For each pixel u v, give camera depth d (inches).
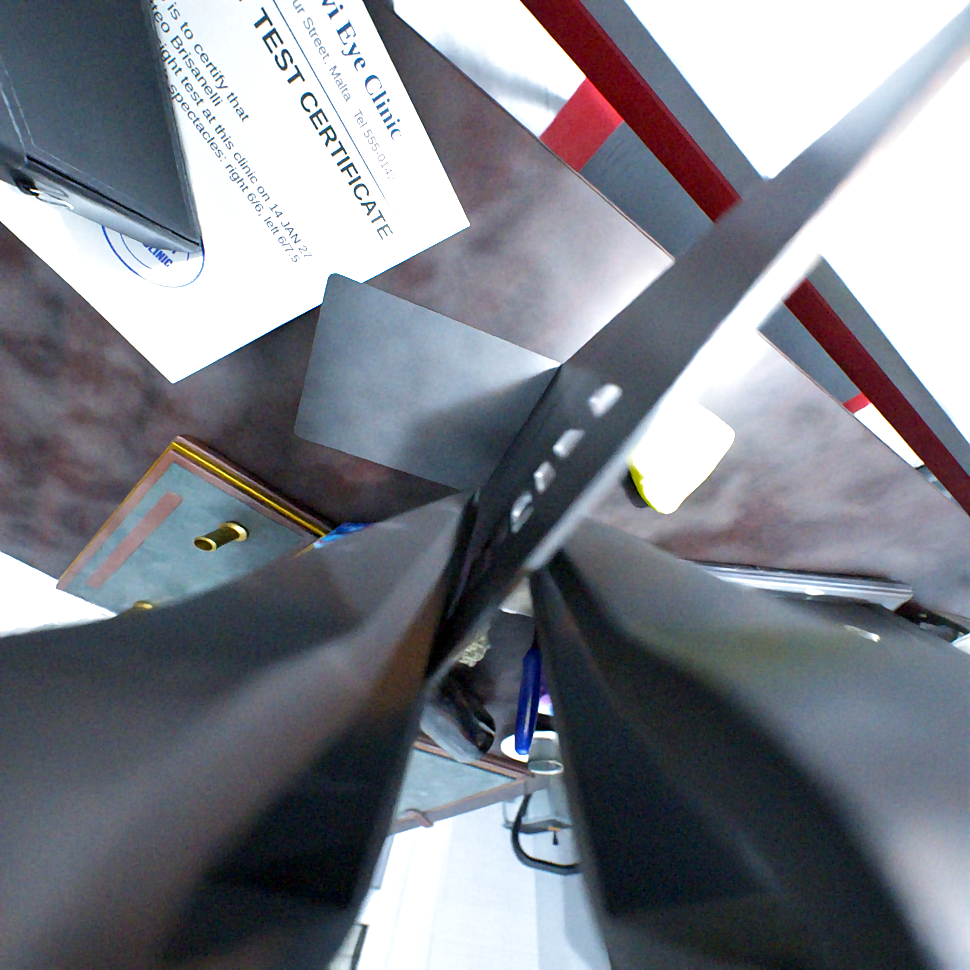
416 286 6.13
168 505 8.43
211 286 6.27
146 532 8.99
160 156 4.97
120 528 8.98
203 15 4.54
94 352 7.11
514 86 22.50
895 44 4.25
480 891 59.54
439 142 5.09
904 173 4.87
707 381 6.74
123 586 10.31
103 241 5.99
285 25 4.55
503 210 5.48
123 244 6.00
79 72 4.02
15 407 7.91
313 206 5.56
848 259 5.44
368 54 4.64
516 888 62.71
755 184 5.16
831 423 7.05
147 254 6.06
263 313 6.48
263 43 4.65
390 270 6.02
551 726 15.04
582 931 54.37
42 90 3.79
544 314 6.26
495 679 13.19
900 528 8.37
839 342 6.89
